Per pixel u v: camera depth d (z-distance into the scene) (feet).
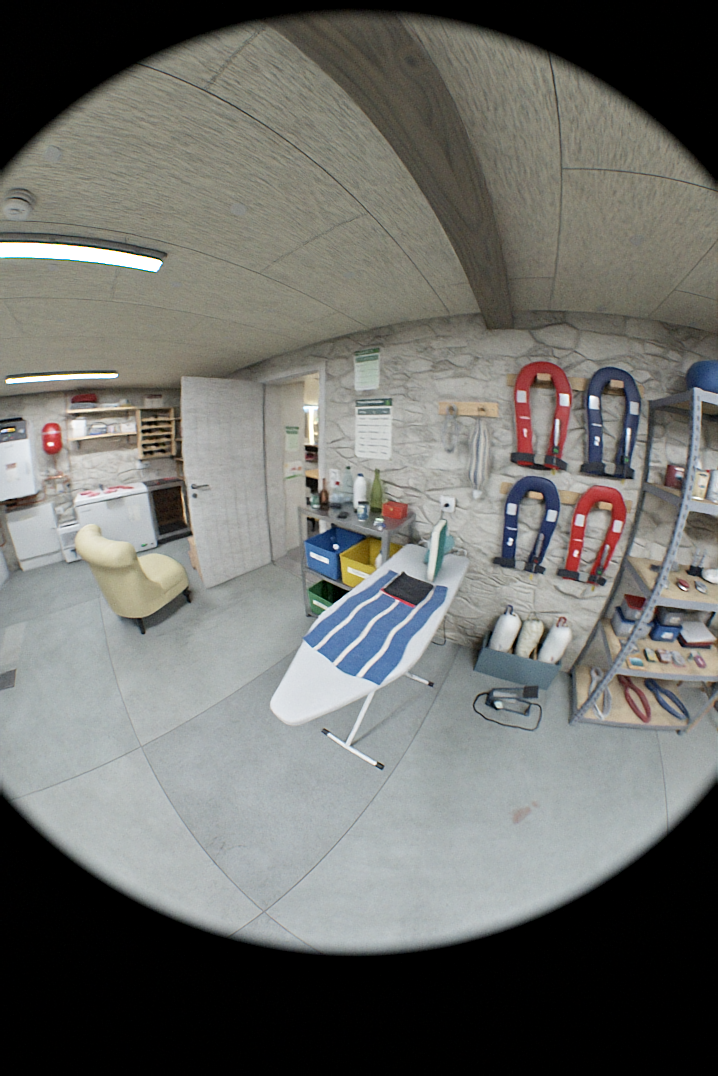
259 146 0.863
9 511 4.451
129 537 8.162
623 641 2.431
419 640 2.304
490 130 0.595
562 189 0.881
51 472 6.232
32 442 5.141
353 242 2.354
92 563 3.668
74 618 4.103
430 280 3.136
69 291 1.705
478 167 0.841
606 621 3.052
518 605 4.340
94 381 6.431
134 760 1.681
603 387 2.789
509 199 1.260
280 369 7.390
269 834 1.277
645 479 2.639
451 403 4.497
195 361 6.998
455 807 1.660
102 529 7.155
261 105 0.481
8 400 4.047
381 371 5.437
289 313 4.464
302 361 6.793
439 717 3.376
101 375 5.588
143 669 3.611
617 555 3.059
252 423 7.860
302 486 10.597
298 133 0.796
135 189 0.842
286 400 9.250
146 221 1.295
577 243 1.457
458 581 3.361
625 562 2.852
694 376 1.404
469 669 4.429
